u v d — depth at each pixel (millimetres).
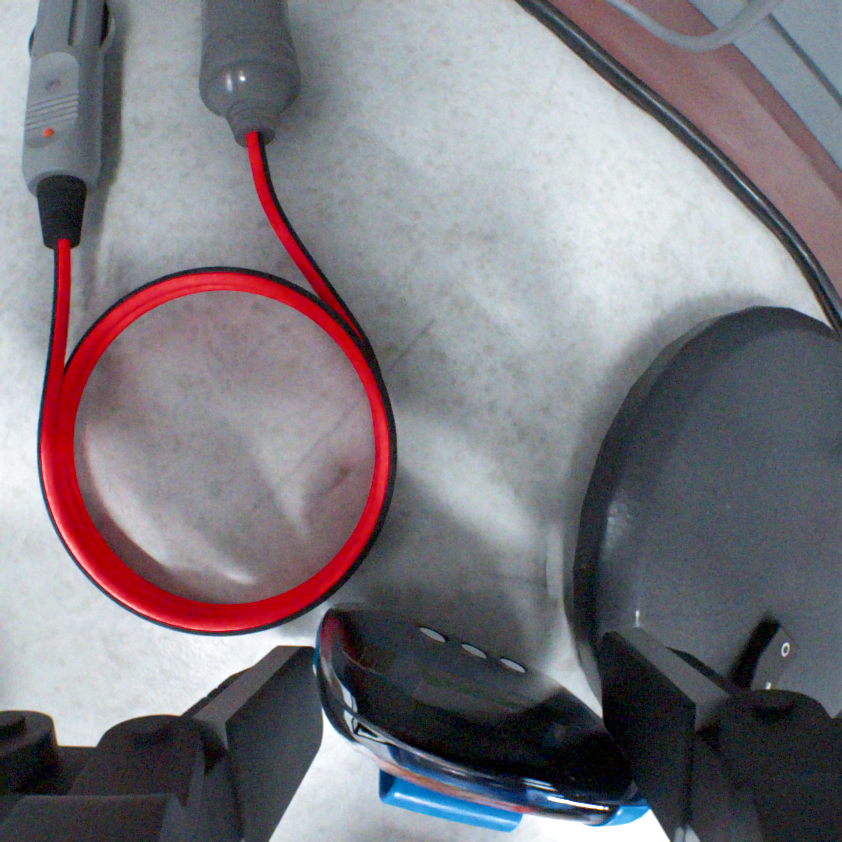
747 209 144
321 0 117
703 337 114
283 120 113
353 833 106
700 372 110
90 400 100
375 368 101
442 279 119
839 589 115
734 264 140
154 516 102
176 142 107
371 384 100
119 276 103
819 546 112
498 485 119
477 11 127
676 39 101
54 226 88
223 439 107
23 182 98
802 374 116
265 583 106
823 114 107
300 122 114
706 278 137
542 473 121
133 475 102
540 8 126
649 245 133
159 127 106
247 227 110
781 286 144
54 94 85
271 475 108
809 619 111
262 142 98
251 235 110
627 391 128
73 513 91
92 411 100
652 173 135
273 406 109
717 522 106
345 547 107
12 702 90
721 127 193
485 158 124
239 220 110
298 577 108
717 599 105
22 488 95
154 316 105
